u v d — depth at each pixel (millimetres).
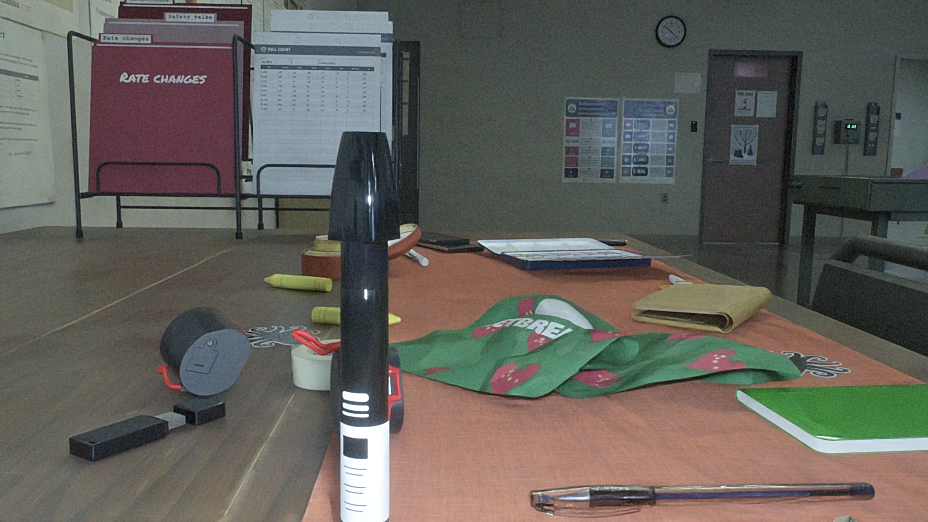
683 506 325
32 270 941
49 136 1572
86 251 1125
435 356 544
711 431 415
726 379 507
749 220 8718
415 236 948
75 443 369
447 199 8448
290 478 350
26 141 1483
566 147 8422
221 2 2794
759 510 322
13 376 501
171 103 1324
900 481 354
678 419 434
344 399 254
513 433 408
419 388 484
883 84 8469
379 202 241
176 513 314
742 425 425
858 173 8591
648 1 8250
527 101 8341
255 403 454
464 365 531
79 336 611
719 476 356
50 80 1583
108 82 1321
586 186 8490
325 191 1339
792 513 320
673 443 397
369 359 250
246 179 1364
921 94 12720
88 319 673
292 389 482
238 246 1213
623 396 474
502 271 983
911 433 395
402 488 338
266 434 404
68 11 1654
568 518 313
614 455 380
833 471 364
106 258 1055
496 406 451
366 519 256
